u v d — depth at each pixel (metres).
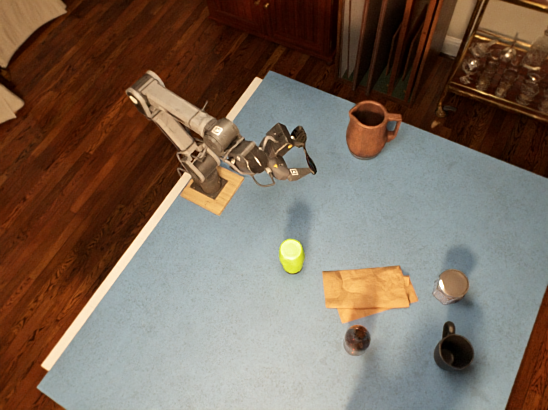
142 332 1.312
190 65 2.922
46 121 2.806
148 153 2.644
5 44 2.967
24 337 2.219
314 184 1.484
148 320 1.327
